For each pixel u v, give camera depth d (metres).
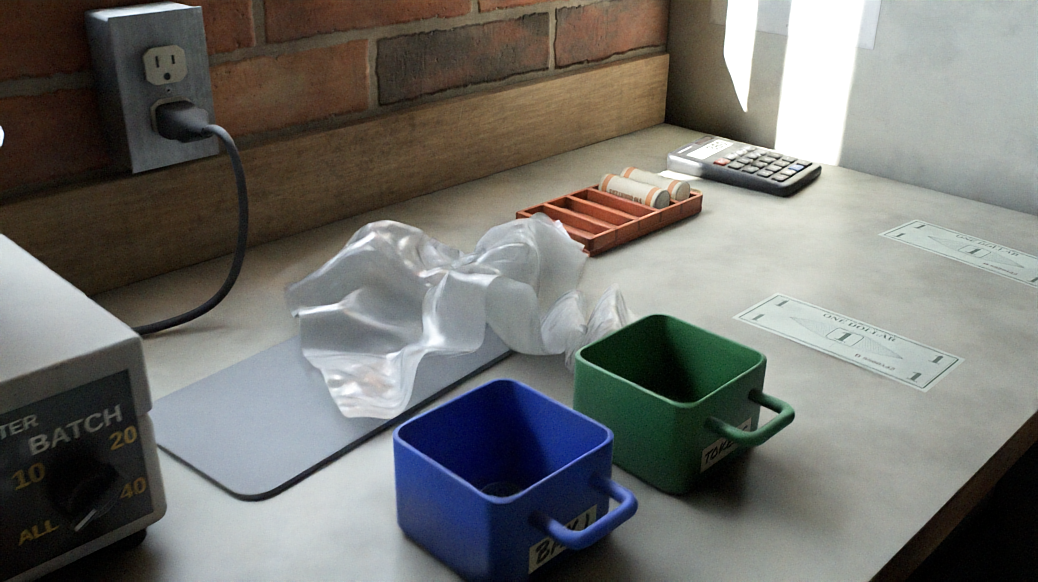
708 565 0.509
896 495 0.565
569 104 1.131
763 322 0.760
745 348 0.595
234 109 0.853
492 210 0.977
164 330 0.738
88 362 0.456
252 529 0.531
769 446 0.608
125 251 0.799
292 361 0.690
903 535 0.533
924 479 0.579
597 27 1.157
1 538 0.452
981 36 0.986
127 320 0.752
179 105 0.747
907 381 0.681
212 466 0.576
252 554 0.513
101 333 0.472
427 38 0.981
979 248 0.899
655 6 1.222
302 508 0.548
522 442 0.566
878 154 1.101
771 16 1.144
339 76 0.920
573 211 0.960
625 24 1.192
